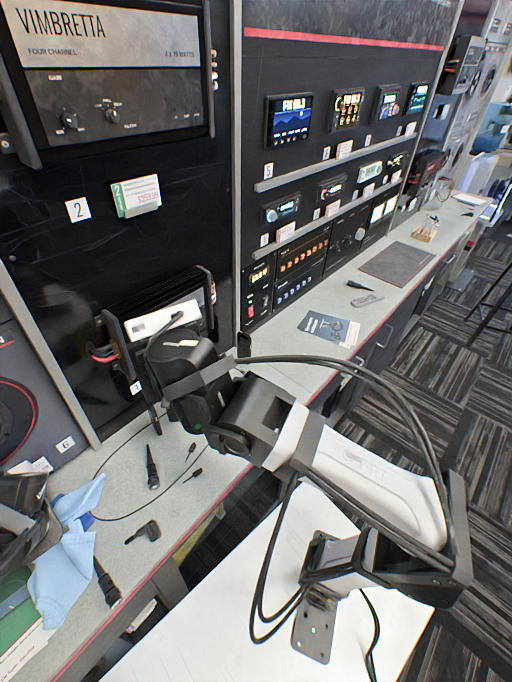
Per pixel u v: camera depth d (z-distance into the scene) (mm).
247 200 872
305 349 1180
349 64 937
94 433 820
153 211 670
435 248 1836
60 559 649
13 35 368
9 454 673
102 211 590
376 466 328
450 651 1257
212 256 869
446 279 3003
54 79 413
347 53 908
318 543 556
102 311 674
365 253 1755
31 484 485
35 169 443
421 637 1283
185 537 741
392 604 623
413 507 310
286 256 1157
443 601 330
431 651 1255
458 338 2646
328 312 1351
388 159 1457
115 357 728
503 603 1374
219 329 1054
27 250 527
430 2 1117
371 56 1001
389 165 1476
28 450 706
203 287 817
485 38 1572
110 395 818
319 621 592
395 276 1581
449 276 3265
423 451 318
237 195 818
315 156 1018
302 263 1276
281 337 1223
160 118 538
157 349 339
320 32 794
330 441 334
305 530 711
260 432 320
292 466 309
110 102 472
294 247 1171
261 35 673
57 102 426
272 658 561
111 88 465
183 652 562
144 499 774
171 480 810
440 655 1247
